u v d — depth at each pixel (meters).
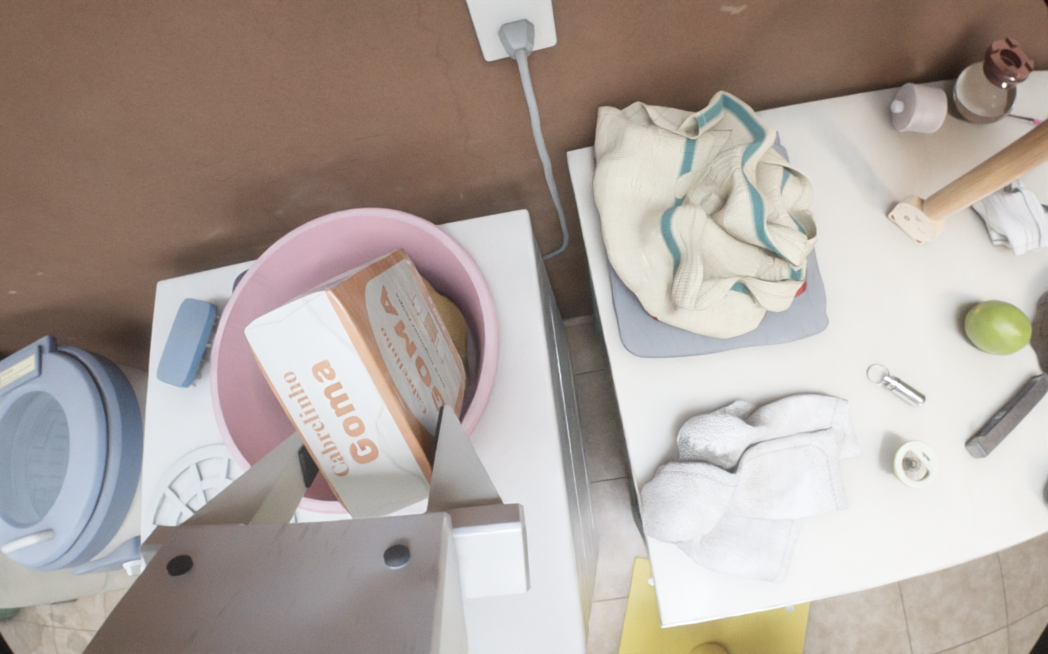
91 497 0.743
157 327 0.760
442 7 0.460
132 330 1.056
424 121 0.606
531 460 0.616
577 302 1.343
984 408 0.514
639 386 0.585
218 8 0.415
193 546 0.123
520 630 0.565
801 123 0.642
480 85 0.564
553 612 0.565
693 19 0.514
